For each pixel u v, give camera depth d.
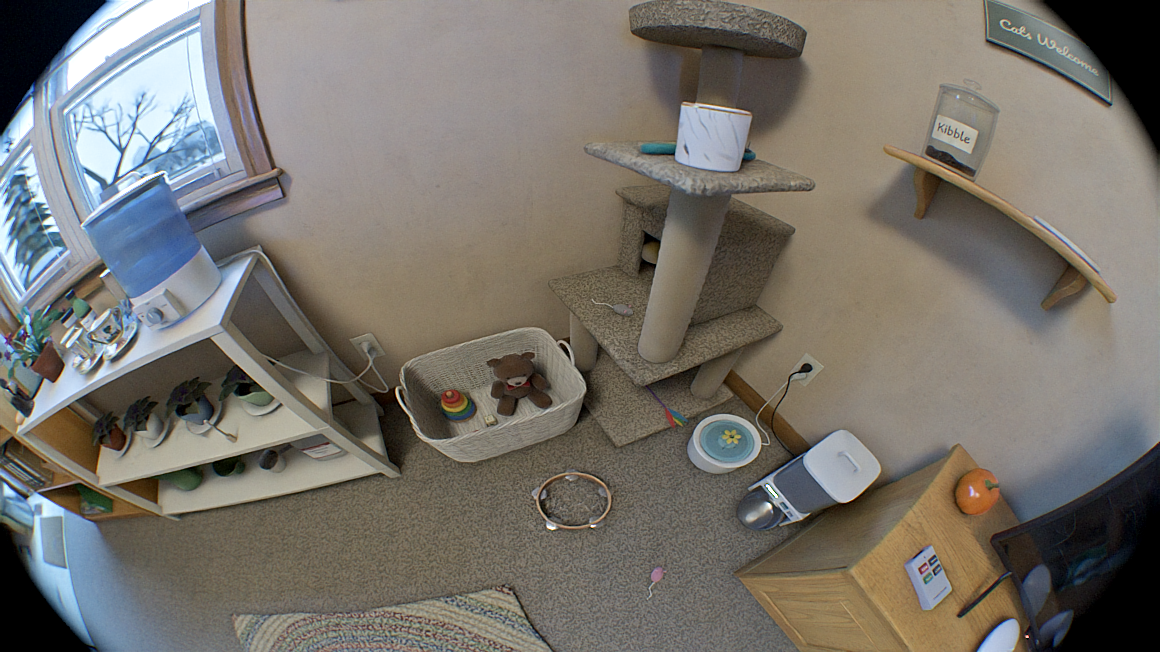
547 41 0.501
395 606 0.612
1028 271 0.279
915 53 0.239
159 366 0.595
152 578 0.357
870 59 0.330
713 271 0.715
